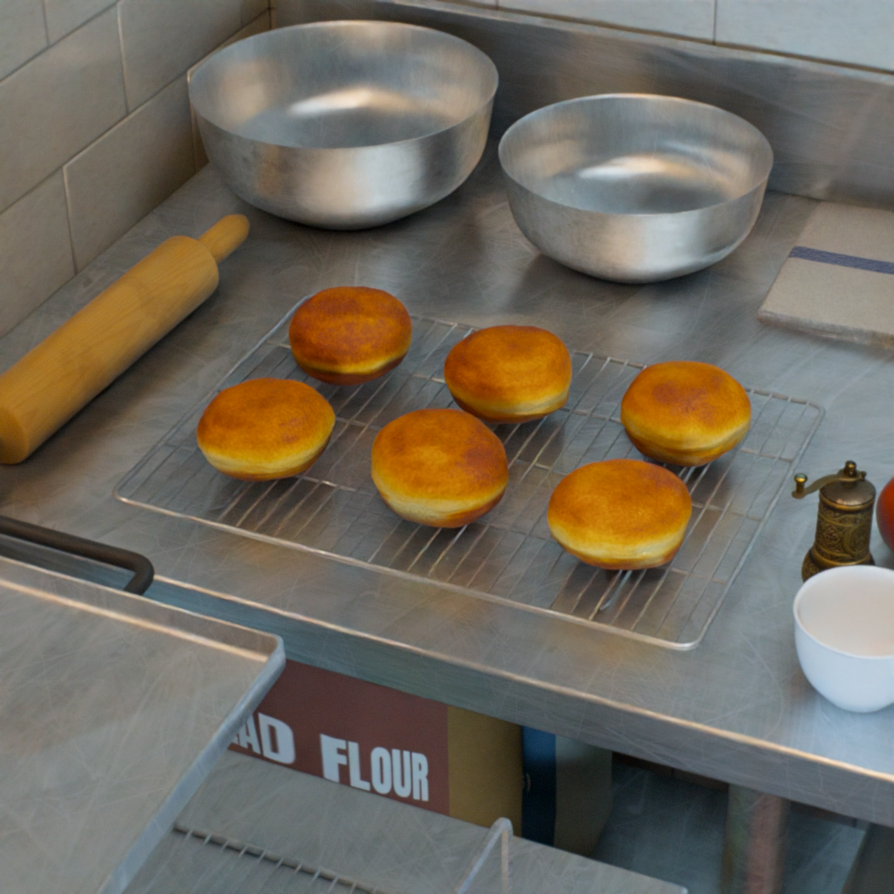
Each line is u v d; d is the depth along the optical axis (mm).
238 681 1031
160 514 1459
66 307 1696
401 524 1445
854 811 1254
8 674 1040
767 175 1664
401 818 1266
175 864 1236
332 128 1905
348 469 1501
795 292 1672
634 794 2197
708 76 1813
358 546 1400
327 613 1366
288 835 1255
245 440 1436
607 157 1810
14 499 1476
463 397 1511
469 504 1396
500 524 1421
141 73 1807
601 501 1355
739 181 1760
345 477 1465
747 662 1319
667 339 1641
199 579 1398
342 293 1562
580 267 1668
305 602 1376
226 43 1934
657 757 1298
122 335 1576
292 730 1788
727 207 1633
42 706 1021
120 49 1771
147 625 1065
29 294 1721
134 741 1000
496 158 1904
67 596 1082
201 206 1836
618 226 1621
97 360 1551
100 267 1749
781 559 1406
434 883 1221
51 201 1721
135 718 1013
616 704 1290
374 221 1749
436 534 1410
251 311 1685
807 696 1291
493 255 1755
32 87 1659
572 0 1860
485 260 1748
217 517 1455
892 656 1227
